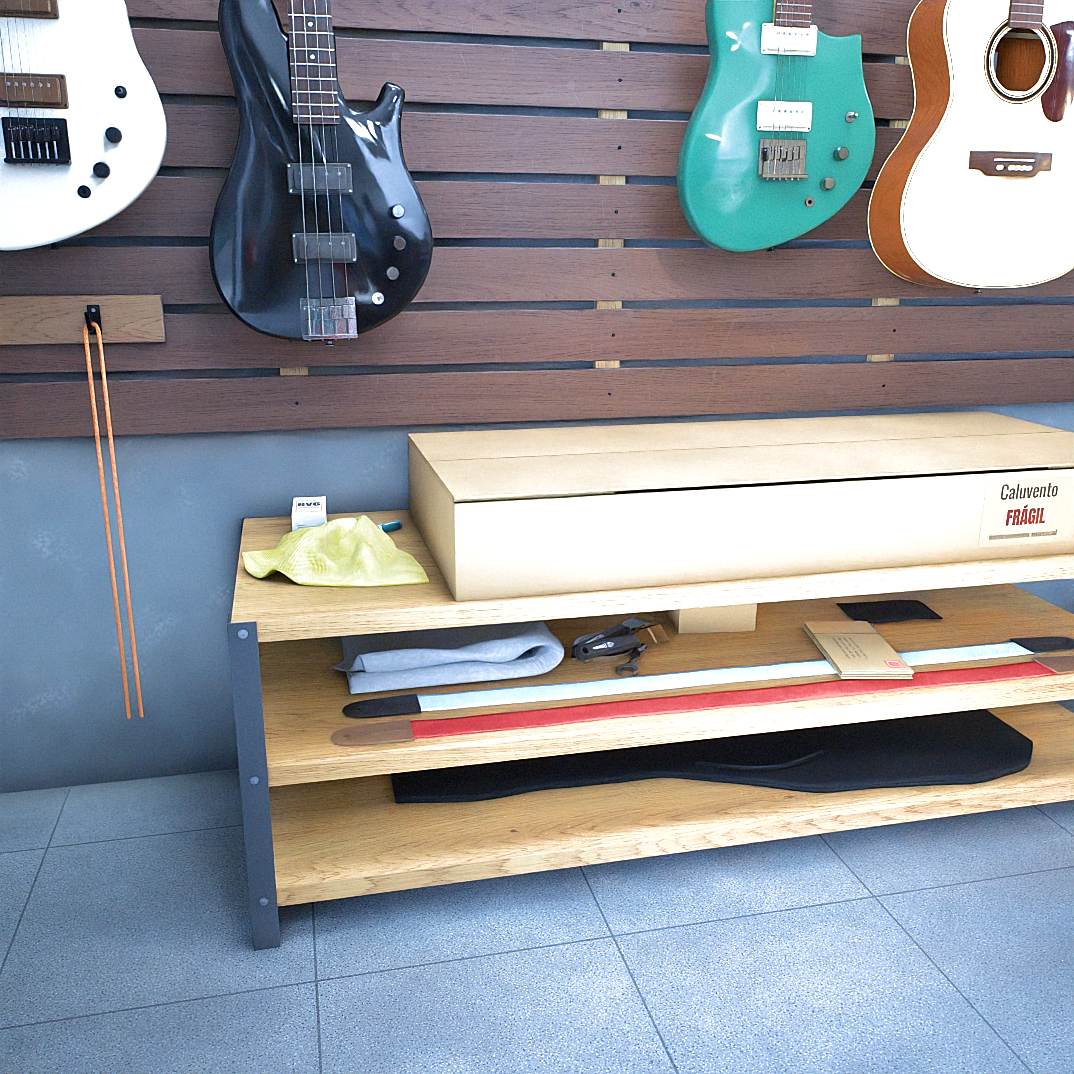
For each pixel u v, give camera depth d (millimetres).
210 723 1823
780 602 1929
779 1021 1271
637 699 1519
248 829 1339
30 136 1362
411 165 1609
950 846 1638
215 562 1747
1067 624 1829
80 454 1650
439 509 1420
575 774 1640
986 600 1947
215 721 1824
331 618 1290
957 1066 1203
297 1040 1236
